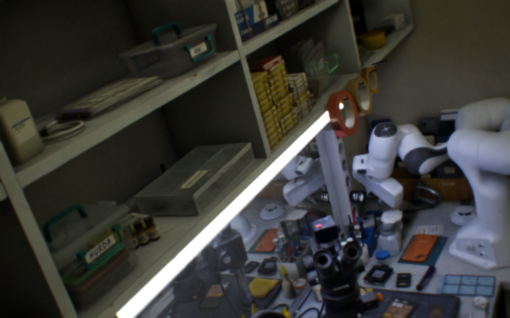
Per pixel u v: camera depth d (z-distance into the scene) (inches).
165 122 49.11
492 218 63.47
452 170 79.75
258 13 46.57
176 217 39.45
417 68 82.40
